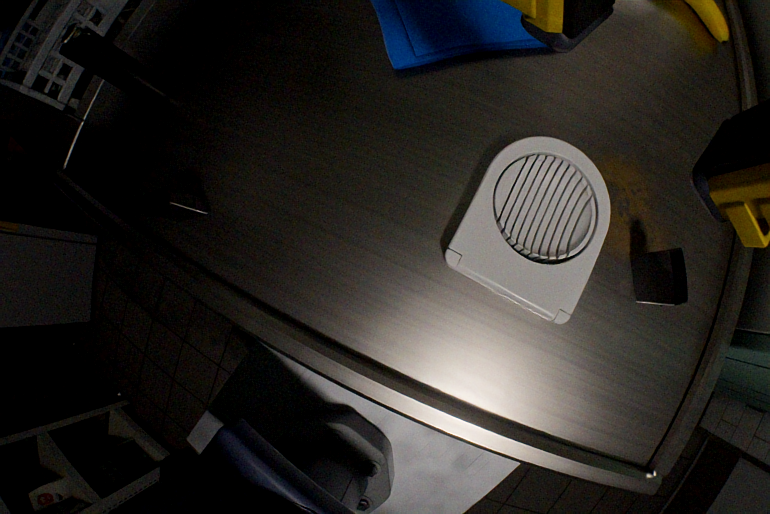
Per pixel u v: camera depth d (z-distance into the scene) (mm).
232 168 272
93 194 301
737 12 176
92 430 1044
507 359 229
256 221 264
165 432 1223
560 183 218
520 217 224
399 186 248
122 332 1287
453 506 395
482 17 232
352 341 247
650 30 219
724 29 177
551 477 975
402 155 250
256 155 269
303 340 236
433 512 398
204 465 259
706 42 205
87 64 219
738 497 492
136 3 430
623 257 219
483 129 241
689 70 210
